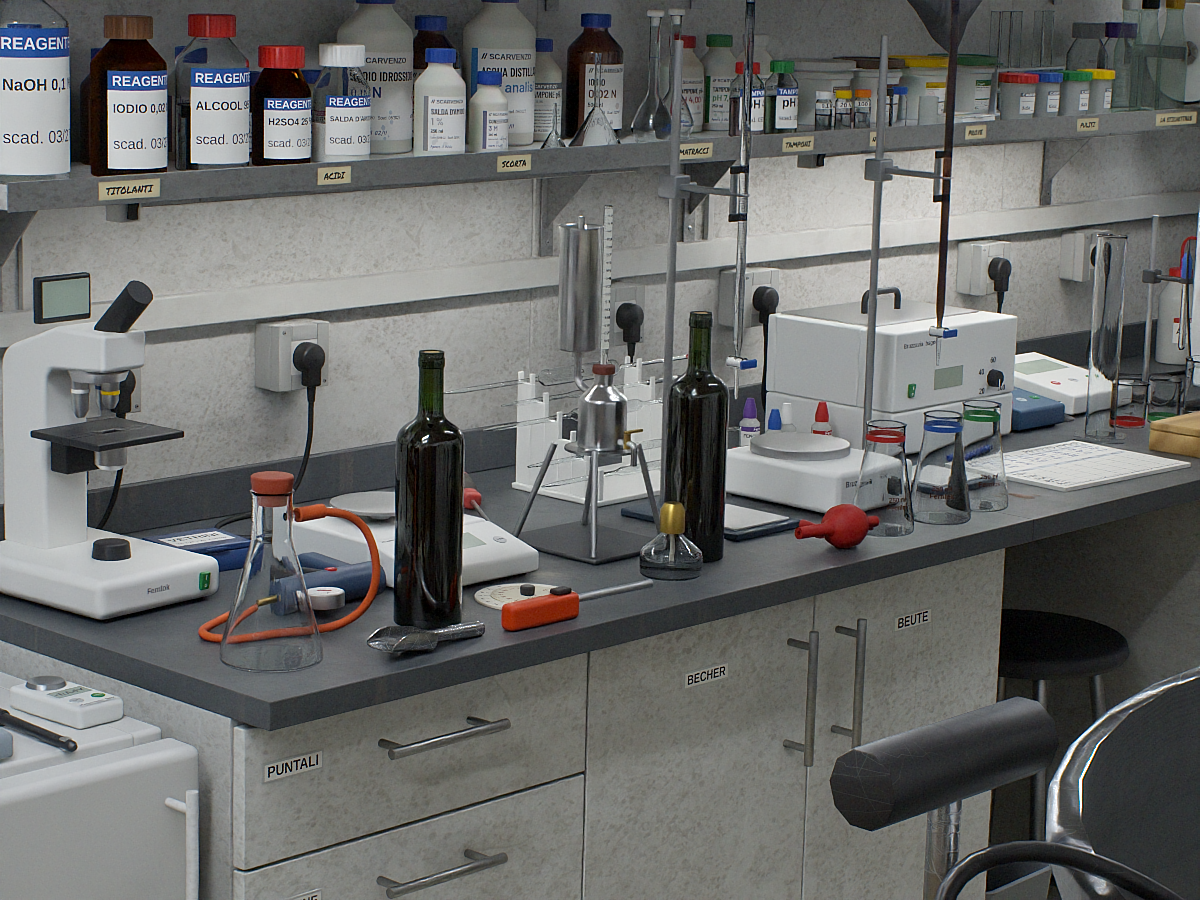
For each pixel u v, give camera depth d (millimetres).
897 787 784
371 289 3697
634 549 3438
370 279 3693
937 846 820
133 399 3404
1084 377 4566
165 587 3096
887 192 4505
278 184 3271
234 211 3537
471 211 3839
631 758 3243
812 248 4353
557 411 4024
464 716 3031
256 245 3572
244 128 3263
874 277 3934
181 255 3487
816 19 4310
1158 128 4614
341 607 3144
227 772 2828
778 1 4239
